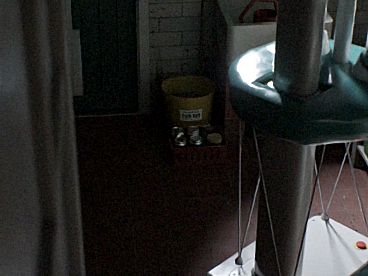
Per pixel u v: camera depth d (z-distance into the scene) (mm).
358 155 3612
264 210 2440
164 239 3174
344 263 2695
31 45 666
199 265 3033
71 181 1141
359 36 3997
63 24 1020
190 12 3839
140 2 3787
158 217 3304
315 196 3439
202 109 3787
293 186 2323
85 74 4013
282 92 2190
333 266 2682
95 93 4062
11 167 349
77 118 4050
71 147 1113
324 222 2899
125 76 4031
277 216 2406
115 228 3238
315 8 2063
